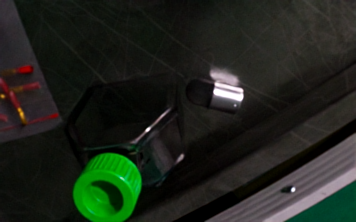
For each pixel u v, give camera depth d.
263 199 0.248
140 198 0.209
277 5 0.164
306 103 0.177
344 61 0.177
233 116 0.193
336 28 0.168
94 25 0.170
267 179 0.578
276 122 0.182
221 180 0.181
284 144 0.171
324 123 0.165
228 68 0.180
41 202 0.225
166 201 0.190
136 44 0.174
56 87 0.185
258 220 0.234
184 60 0.178
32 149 0.205
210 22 0.169
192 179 0.190
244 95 0.187
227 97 0.171
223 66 0.179
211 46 0.175
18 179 0.216
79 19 0.168
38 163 0.209
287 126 0.172
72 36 0.172
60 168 0.211
